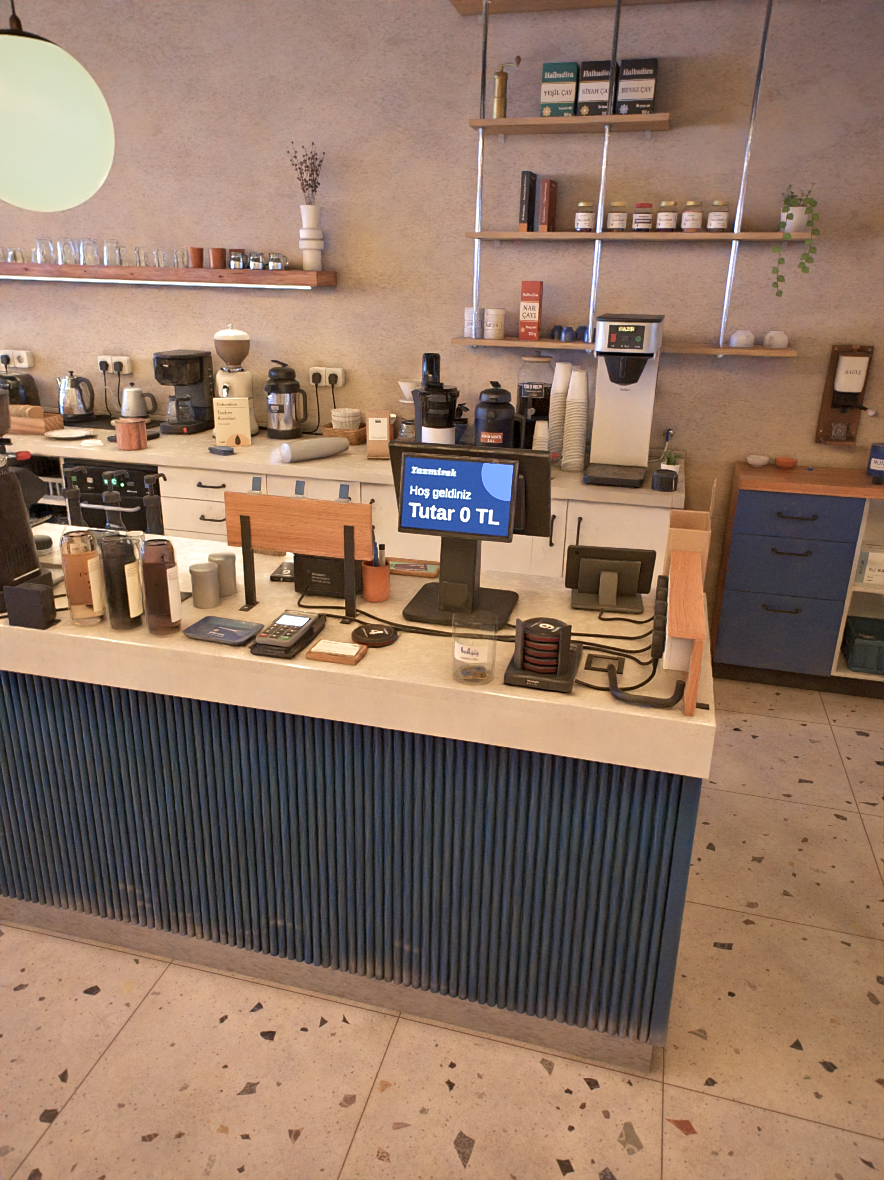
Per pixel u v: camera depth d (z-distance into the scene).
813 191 3.268
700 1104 1.820
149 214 3.982
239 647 1.781
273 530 1.920
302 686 1.716
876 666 3.496
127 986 2.083
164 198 3.938
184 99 3.768
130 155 3.914
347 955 1.993
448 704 1.641
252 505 1.913
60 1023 1.983
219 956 2.121
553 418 3.464
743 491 3.370
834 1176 1.689
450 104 3.495
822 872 2.526
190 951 2.142
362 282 3.826
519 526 1.958
